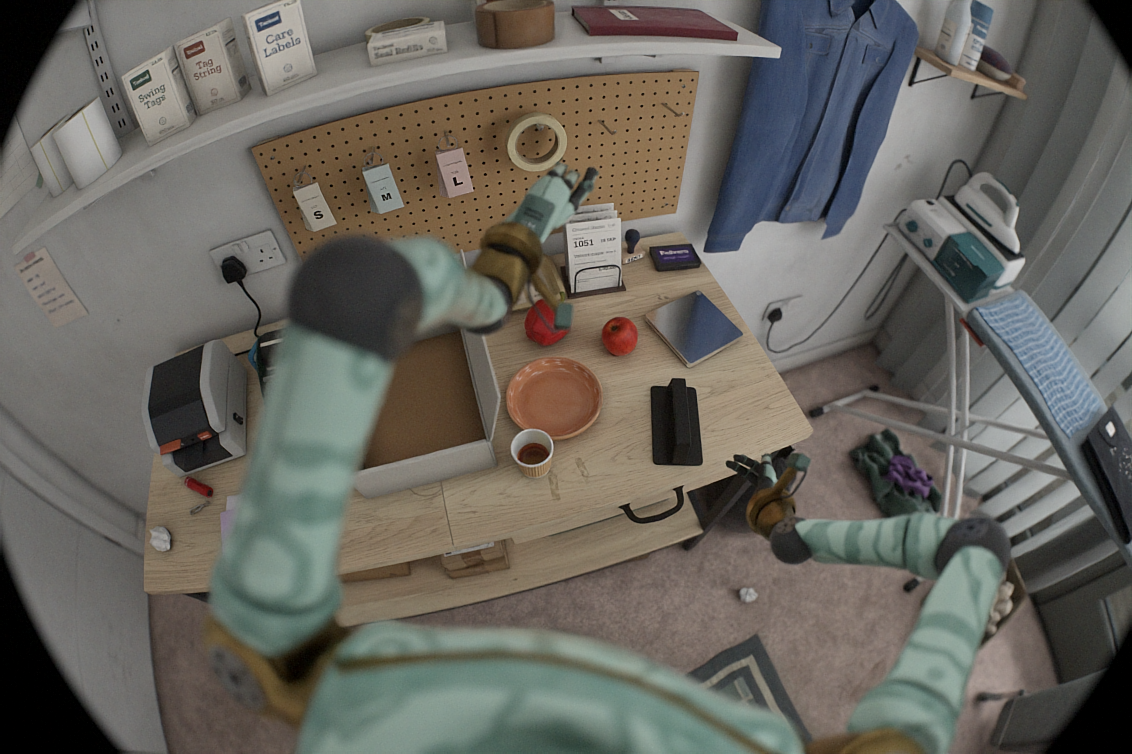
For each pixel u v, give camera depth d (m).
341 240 0.203
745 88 0.836
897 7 0.658
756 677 1.182
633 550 1.220
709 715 0.173
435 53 0.479
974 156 1.196
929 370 1.662
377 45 0.448
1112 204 0.687
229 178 0.641
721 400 0.800
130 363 0.813
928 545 0.316
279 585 0.185
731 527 1.413
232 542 0.187
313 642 0.214
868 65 0.768
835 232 1.202
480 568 1.107
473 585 1.148
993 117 1.062
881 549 0.363
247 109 0.424
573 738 0.159
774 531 0.475
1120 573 0.737
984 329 0.928
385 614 1.079
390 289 0.205
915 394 1.813
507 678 0.175
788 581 1.378
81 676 0.585
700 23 0.552
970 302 1.007
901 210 1.222
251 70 0.525
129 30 0.358
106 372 0.793
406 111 0.670
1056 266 0.937
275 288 0.853
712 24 0.554
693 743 0.154
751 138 0.863
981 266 0.945
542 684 0.174
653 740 0.152
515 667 0.183
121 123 0.452
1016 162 0.996
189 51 0.368
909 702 0.179
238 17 0.450
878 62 0.761
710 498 1.462
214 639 0.180
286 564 0.189
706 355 0.841
